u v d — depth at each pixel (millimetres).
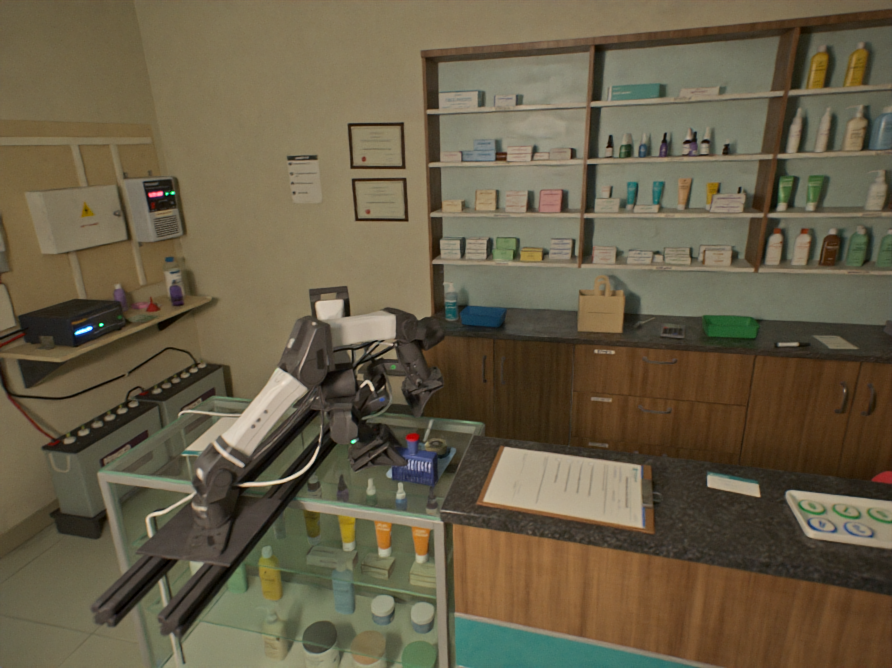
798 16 2444
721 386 2576
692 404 2636
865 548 985
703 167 2692
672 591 1130
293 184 3284
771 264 2628
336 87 3042
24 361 2641
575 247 2960
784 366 2479
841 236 2639
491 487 1162
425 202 3113
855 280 2681
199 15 3115
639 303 2966
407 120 2998
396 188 3124
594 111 2736
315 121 3131
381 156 3090
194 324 3773
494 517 1080
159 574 1079
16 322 2635
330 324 1193
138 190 3129
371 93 3004
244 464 1123
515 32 2735
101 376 3105
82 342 2620
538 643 1255
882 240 2494
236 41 3107
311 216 3319
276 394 1152
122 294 3068
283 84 3113
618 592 1164
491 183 2969
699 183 2717
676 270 2867
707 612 1125
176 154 3421
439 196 3016
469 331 2792
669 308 2935
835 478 1176
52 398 2799
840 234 2637
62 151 2803
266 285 3549
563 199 2900
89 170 2947
